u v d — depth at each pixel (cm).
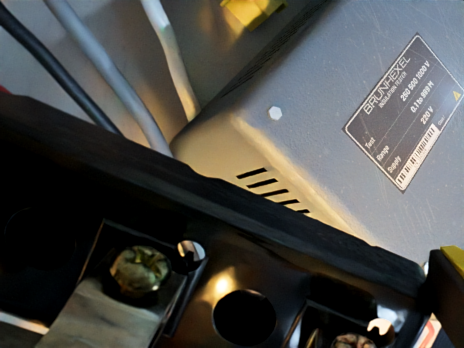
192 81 32.2
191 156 27.6
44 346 6.0
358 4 26.4
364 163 24.8
